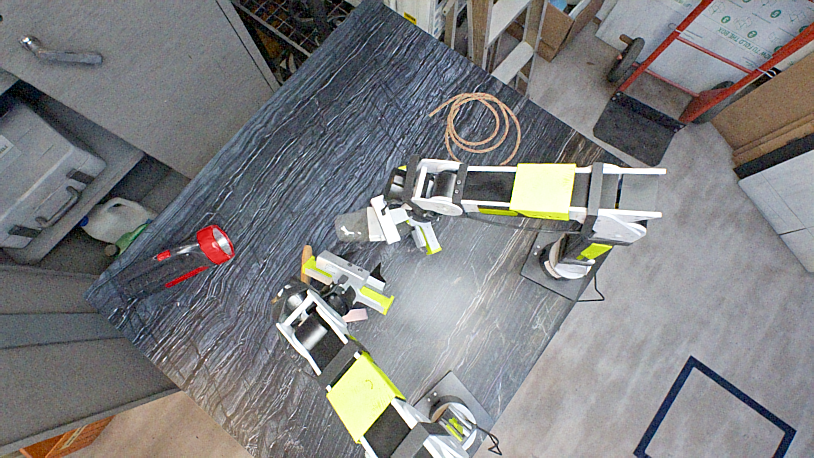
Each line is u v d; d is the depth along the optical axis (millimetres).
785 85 1382
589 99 1719
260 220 876
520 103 937
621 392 1442
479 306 828
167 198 1569
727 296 1518
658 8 1556
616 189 416
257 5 1261
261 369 803
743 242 1567
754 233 1575
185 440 1417
